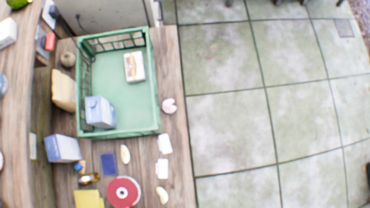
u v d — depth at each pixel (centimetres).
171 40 112.6
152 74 91.0
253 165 175.6
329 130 184.6
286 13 221.4
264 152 179.0
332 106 191.7
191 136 182.5
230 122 186.5
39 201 77.2
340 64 205.3
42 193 81.1
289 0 227.0
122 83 104.4
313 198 165.5
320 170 173.3
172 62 109.0
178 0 222.4
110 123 89.2
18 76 53.1
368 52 211.6
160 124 97.3
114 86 103.9
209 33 211.4
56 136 78.2
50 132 100.7
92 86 103.6
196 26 213.4
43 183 84.0
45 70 102.1
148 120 99.7
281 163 176.1
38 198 77.2
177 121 100.5
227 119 187.3
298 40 211.9
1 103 50.5
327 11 225.2
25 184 44.3
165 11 218.1
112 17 118.7
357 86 198.3
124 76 105.5
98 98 82.7
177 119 100.8
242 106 190.9
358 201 161.9
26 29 57.7
